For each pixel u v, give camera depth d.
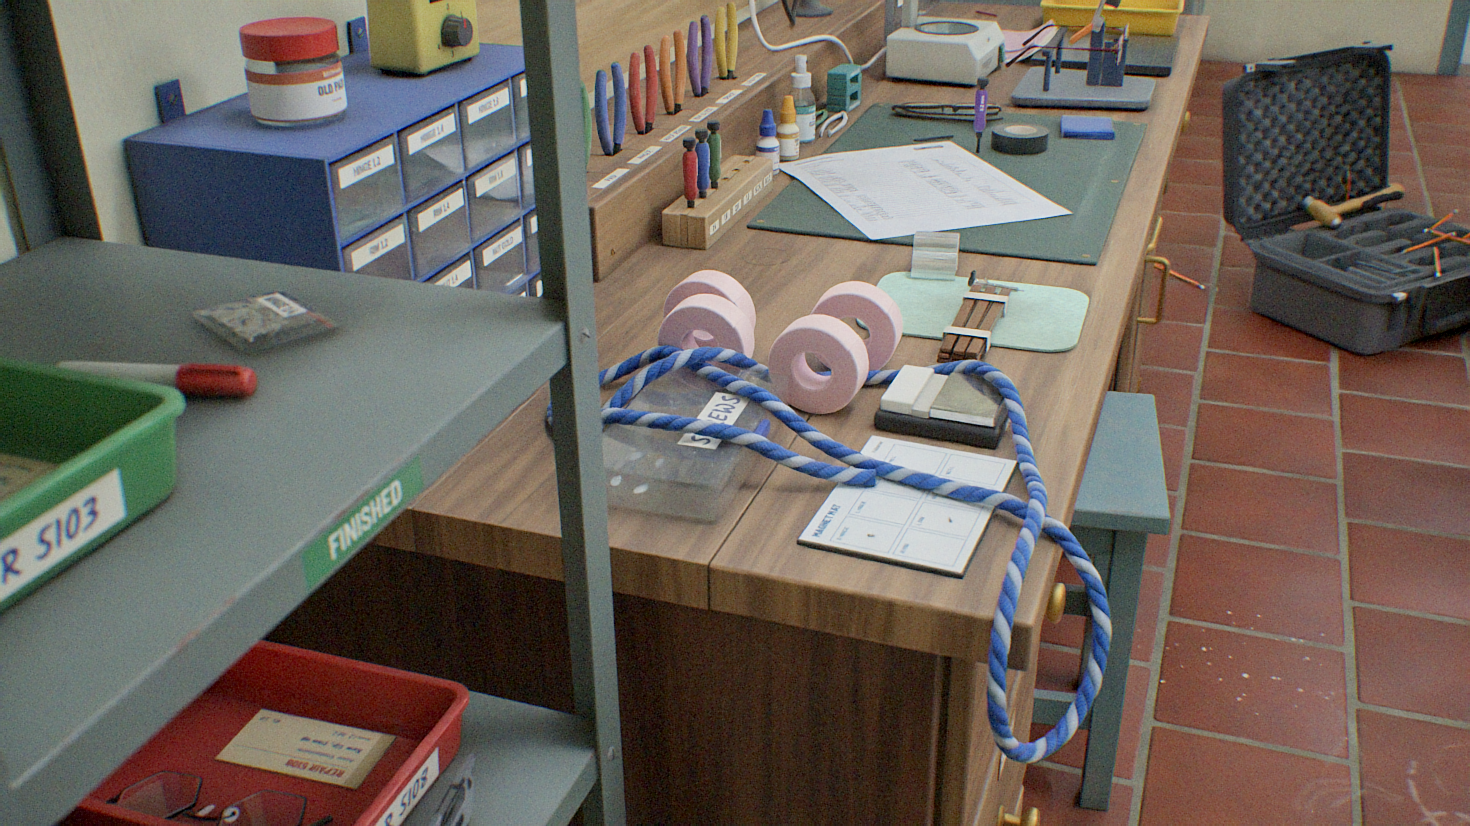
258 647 0.874
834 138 1.671
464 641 0.972
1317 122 3.277
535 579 0.924
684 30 1.717
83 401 0.568
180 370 0.638
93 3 0.855
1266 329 3.149
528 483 0.935
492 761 0.838
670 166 1.376
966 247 1.317
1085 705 0.846
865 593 0.816
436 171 1.002
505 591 0.938
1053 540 0.864
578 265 0.718
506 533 0.889
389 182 0.929
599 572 0.804
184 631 0.480
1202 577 2.262
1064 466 0.947
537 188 0.723
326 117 0.906
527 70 0.696
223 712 0.876
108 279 0.780
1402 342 3.042
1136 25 2.154
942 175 1.514
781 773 0.924
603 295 1.233
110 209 0.893
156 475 0.546
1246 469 2.581
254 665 0.881
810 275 1.270
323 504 0.556
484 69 1.048
